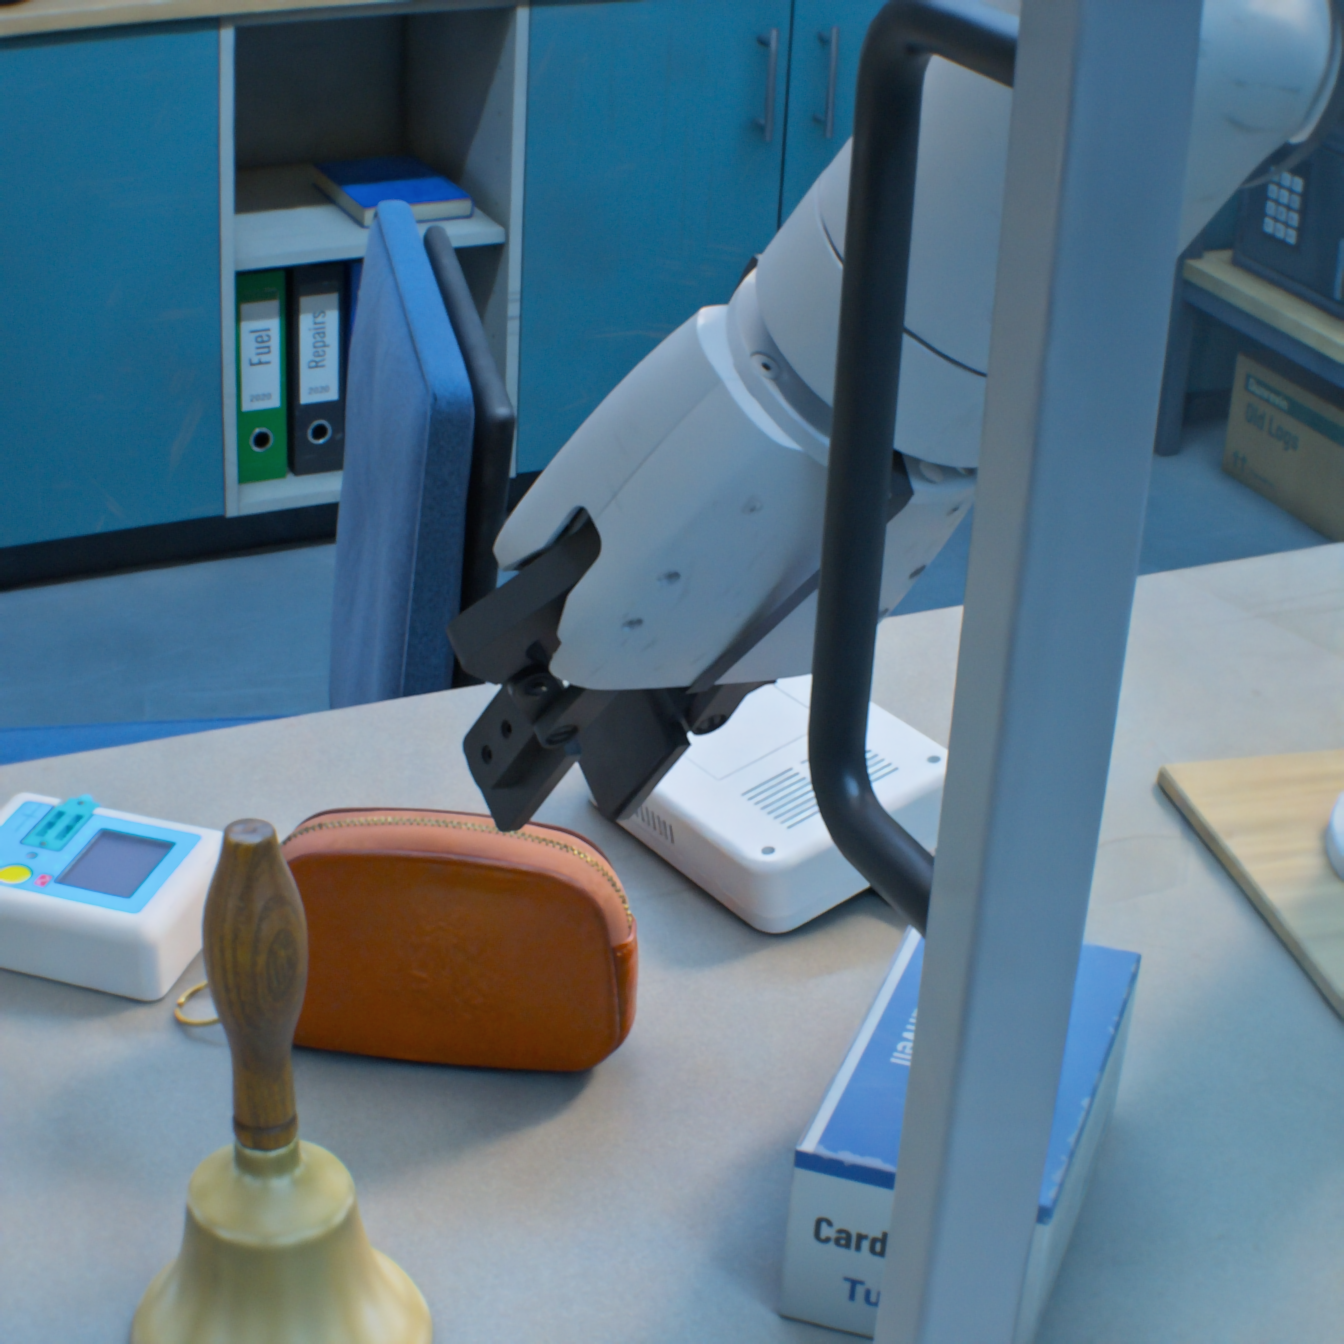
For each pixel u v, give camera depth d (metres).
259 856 0.575
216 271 3.131
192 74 2.997
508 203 3.278
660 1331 0.660
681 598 0.598
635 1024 0.791
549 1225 0.699
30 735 1.951
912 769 0.860
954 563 3.465
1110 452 0.316
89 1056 0.757
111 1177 0.704
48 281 3.035
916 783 0.853
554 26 3.181
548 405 3.431
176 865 0.810
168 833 0.828
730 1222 0.704
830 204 0.548
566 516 0.604
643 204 3.356
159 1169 0.709
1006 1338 0.388
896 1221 0.380
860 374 0.363
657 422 0.580
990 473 0.321
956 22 0.321
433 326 1.553
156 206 3.055
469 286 3.461
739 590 0.604
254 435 3.399
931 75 0.520
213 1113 0.736
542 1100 0.752
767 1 3.297
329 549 3.407
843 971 0.824
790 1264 0.658
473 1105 0.748
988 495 0.323
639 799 0.700
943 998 0.355
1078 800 0.341
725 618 0.613
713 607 0.606
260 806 0.901
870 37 0.341
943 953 0.353
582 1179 0.718
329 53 3.520
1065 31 0.288
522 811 0.675
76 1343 0.638
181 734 1.963
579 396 3.446
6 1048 0.757
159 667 3.067
